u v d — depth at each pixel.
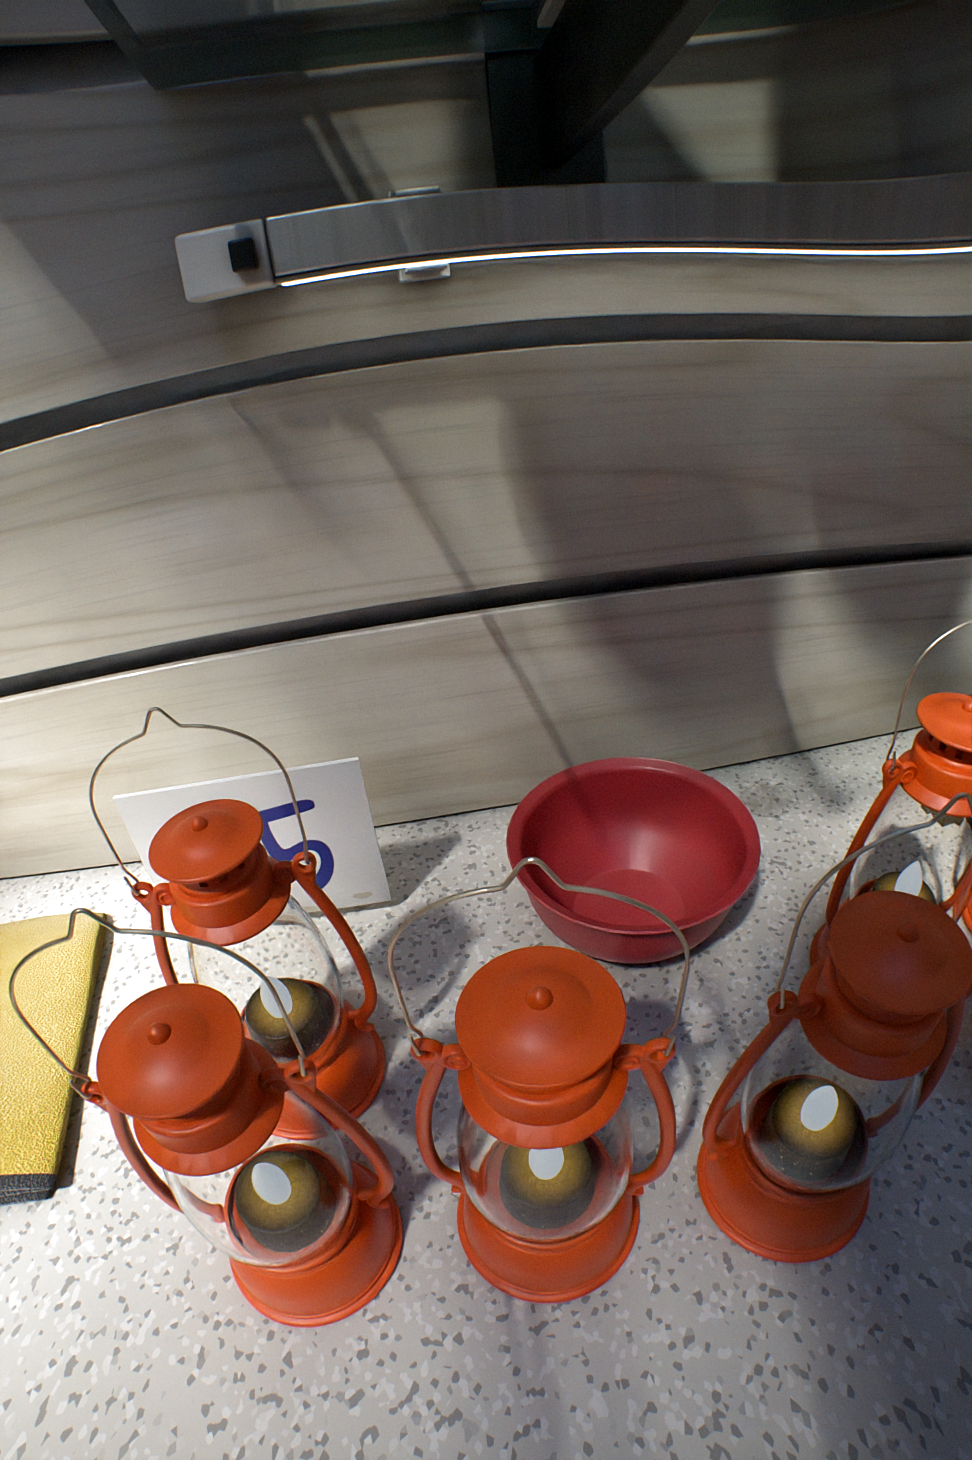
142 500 0.257
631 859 0.313
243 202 0.204
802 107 0.204
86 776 0.321
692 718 0.346
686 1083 0.225
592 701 0.333
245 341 0.231
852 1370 0.147
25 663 0.285
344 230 0.193
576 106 0.161
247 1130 0.132
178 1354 0.165
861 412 0.268
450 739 0.335
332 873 0.293
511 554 0.290
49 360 0.222
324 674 0.309
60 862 0.347
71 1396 0.160
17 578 0.265
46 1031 0.256
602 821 0.317
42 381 0.226
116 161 0.192
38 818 0.330
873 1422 0.140
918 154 0.215
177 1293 0.179
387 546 0.281
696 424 0.267
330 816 0.278
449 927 0.301
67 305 0.213
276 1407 0.154
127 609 0.280
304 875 0.195
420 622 0.302
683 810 0.303
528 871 0.285
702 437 0.270
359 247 0.196
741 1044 0.234
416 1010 0.266
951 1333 0.151
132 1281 0.182
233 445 0.251
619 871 0.313
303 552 0.278
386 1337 0.166
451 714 0.328
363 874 0.296
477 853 0.337
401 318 0.234
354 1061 0.228
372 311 0.232
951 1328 0.151
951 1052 0.147
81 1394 0.160
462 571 0.291
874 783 0.340
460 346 0.252
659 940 0.238
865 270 0.235
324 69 0.186
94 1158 0.217
